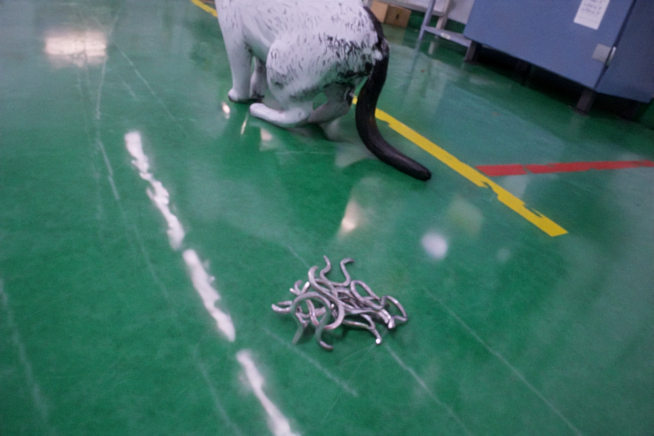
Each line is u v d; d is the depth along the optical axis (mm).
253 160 622
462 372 368
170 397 285
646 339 472
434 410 327
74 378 277
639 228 778
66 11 1182
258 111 764
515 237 614
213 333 342
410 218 586
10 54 776
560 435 330
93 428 252
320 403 310
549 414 347
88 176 486
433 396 339
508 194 747
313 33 644
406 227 562
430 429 312
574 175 957
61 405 258
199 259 413
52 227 398
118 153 548
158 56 969
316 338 349
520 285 508
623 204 874
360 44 645
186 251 418
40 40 891
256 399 301
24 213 404
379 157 727
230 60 765
